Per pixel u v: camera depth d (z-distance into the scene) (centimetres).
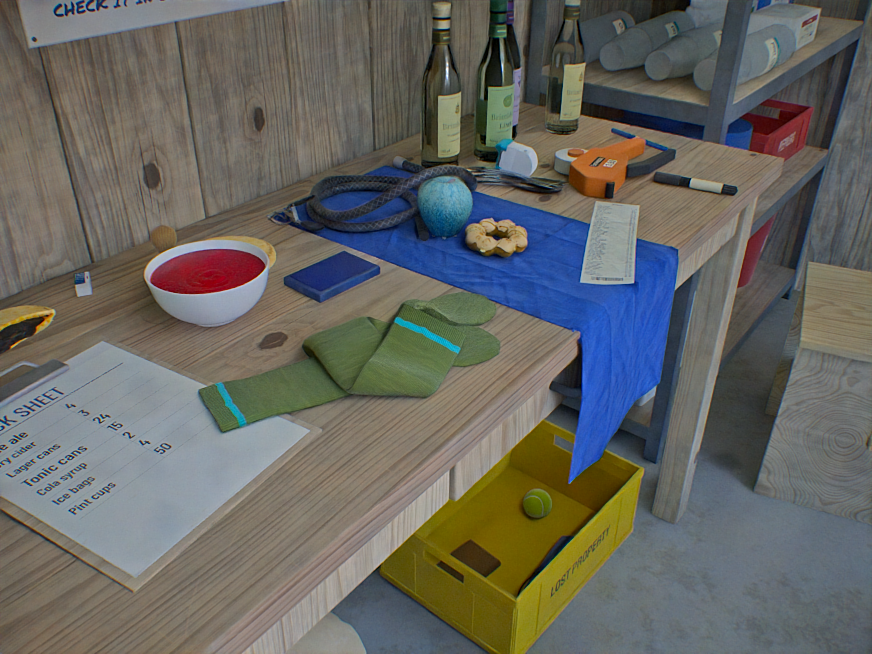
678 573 172.9
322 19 127.5
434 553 152.7
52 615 59.1
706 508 189.6
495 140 138.3
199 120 115.2
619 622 162.0
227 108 118.4
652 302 109.4
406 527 81.9
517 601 141.7
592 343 95.2
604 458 177.2
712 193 129.5
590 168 129.1
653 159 135.2
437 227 111.5
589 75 176.4
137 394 81.4
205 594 60.8
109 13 99.2
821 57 202.0
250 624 59.9
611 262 108.0
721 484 196.7
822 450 181.1
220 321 90.8
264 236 114.5
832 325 173.5
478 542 177.7
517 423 94.3
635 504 176.1
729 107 156.7
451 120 131.4
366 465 73.3
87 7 96.8
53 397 80.9
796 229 271.6
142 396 81.1
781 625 161.7
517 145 131.8
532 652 155.9
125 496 69.0
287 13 121.5
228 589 61.2
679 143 150.3
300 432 76.5
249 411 77.8
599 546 167.5
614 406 108.0
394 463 73.6
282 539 65.6
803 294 187.1
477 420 79.3
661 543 180.2
